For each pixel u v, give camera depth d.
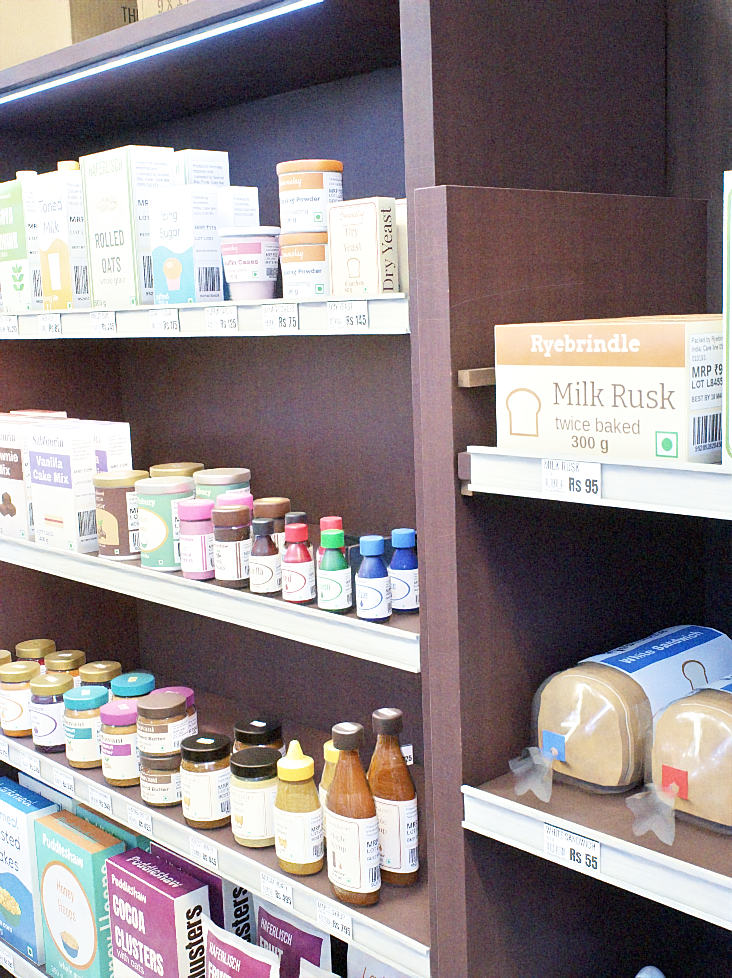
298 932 1.692
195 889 1.735
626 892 1.371
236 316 1.396
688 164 1.390
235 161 1.971
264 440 2.013
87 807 2.039
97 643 2.326
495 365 1.140
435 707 1.171
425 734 1.259
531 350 1.049
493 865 1.201
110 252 1.606
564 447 1.036
